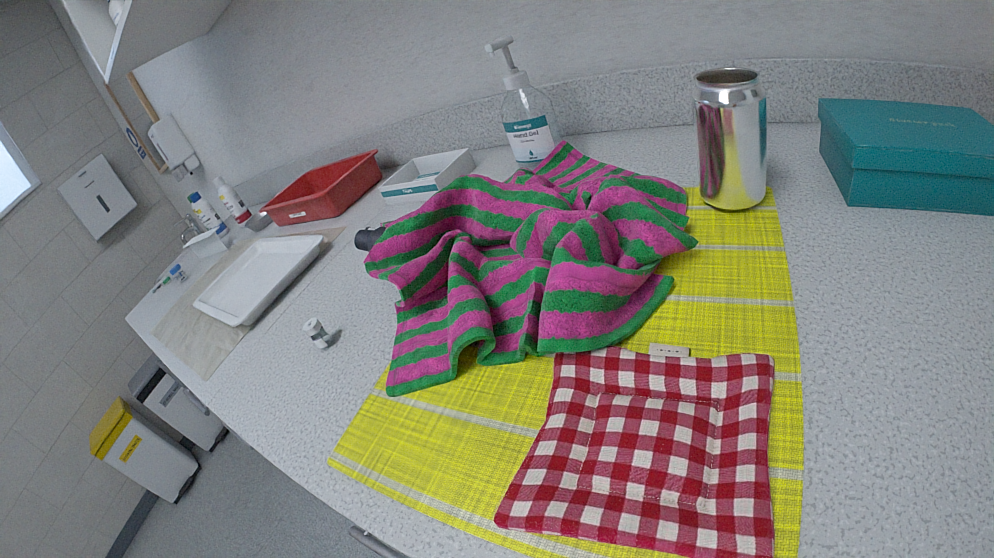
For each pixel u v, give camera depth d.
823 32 0.327
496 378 0.278
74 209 1.085
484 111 0.613
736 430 0.182
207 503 1.405
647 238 0.274
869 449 0.151
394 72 0.632
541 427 0.228
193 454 1.697
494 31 0.515
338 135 0.806
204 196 1.353
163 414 1.431
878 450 0.148
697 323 0.253
